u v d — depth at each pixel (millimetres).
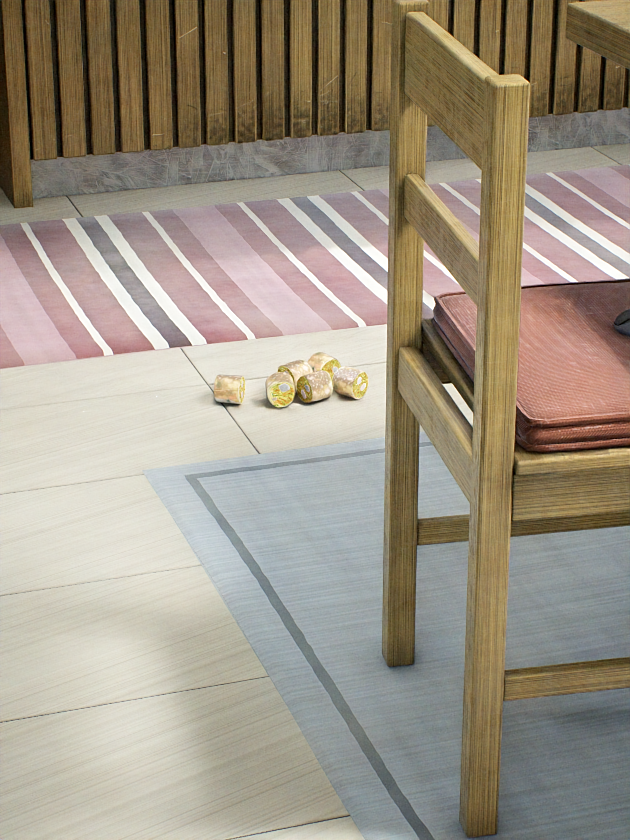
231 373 3362
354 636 2535
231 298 3689
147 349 3459
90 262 3872
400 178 2216
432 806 2191
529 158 4567
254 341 3500
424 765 2265
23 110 4134
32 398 3261
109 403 3242
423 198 2138
